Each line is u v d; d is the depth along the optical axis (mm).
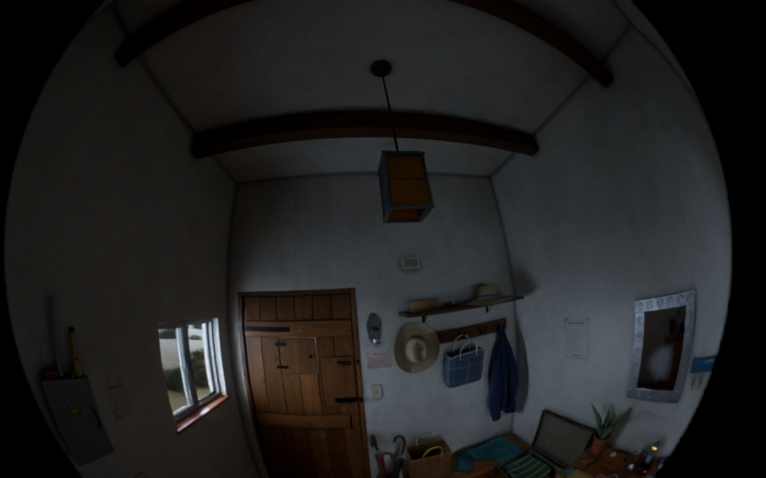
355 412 1394
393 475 1122
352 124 1095
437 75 868
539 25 357
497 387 1357
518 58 654
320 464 1248
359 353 1485
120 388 368
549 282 1253
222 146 1049
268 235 1628
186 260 1033
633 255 566
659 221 376
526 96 895
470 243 1738
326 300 1572
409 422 1383
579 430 651
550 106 913
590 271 886
